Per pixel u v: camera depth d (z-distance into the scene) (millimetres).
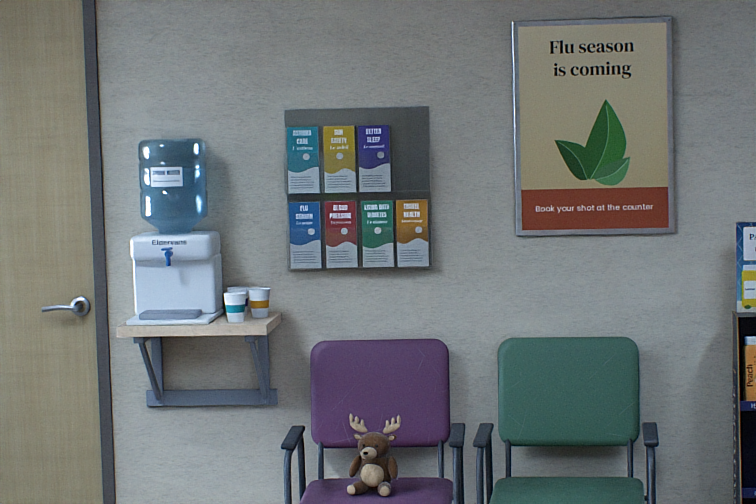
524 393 5930
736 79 5868
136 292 5951
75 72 6137
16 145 6180
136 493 6186
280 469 6131
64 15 6122
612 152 5914
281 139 6025
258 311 5937
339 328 6066
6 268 6224
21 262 6217
